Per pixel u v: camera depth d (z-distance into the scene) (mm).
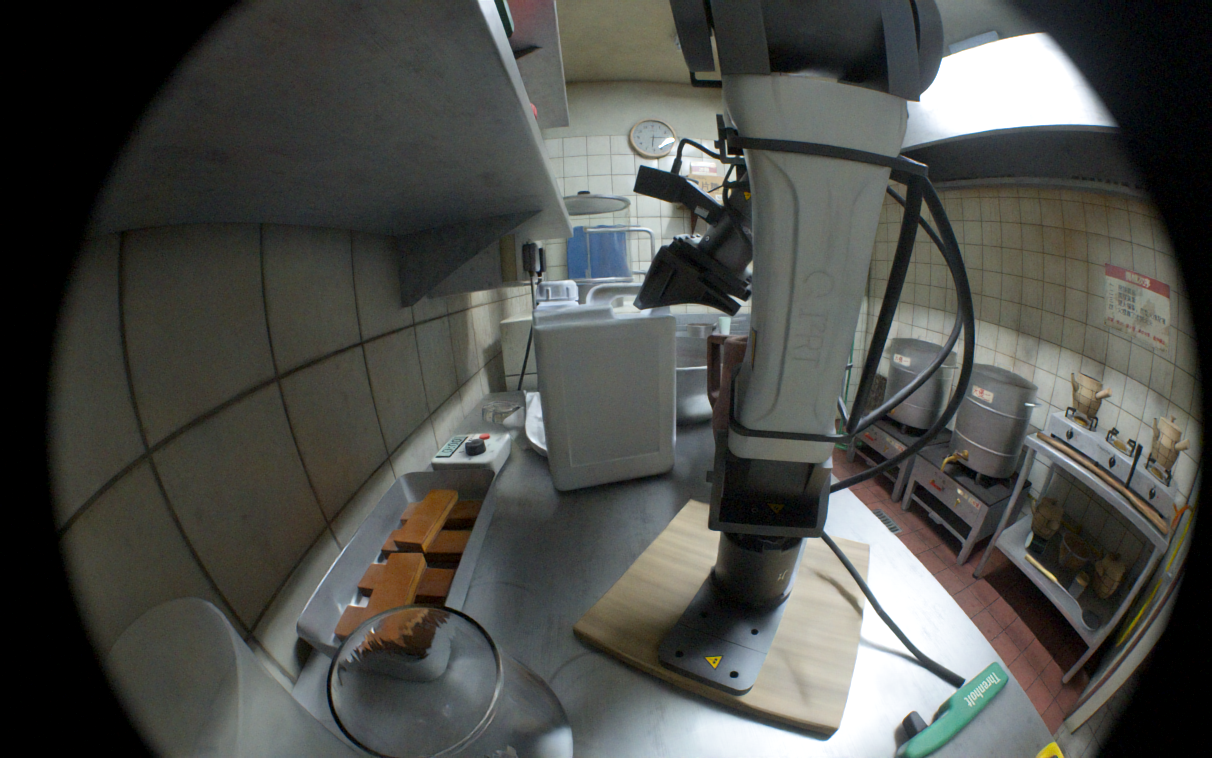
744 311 2404
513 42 287
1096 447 480
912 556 283
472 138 166
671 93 1752
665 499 429
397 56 64
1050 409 913
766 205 107
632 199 2061
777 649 214
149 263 57
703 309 2380
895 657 188
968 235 1265
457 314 687
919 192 78
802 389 162
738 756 150
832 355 145
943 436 1593
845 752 132
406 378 473
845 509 376
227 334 150
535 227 559
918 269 1789
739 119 86
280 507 208
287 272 211
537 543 361
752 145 89
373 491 367
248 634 133
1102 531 499
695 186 321
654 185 317
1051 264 732
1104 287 421
